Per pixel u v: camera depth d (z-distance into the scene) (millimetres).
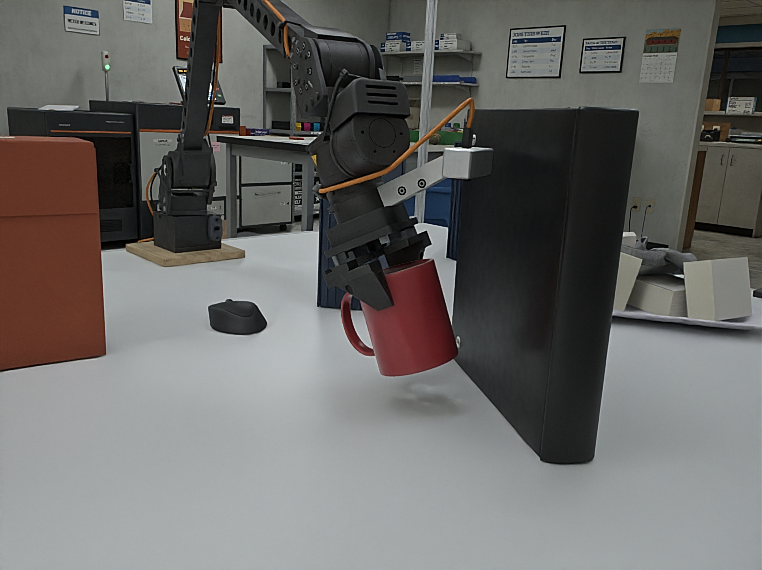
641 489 548
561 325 551
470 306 751
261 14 797
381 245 663
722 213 7094
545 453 579
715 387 773
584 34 5965
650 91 5635
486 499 522
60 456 556
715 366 842
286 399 683
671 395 743
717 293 974
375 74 682
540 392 582
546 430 575
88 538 454
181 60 5886
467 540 470
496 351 676
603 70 5878
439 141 3658
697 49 5343
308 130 6505
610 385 763
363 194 641
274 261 1301
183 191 1240
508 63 6521
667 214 5672
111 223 4878
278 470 549
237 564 434
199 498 505
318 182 6772
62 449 567
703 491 550
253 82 6435
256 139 3254
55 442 578
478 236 725
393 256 712
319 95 628
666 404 719
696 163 5953
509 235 643
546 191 567
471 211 746
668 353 881
